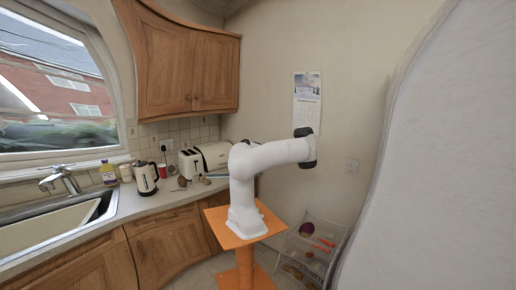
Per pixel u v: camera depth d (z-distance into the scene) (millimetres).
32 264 557
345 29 696
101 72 987
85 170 913
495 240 193
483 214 190
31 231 763
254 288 1018
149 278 860
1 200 824
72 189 827
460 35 177
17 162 899
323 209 1059
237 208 716
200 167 1220
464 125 180
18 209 794
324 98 932
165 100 1014
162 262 899
